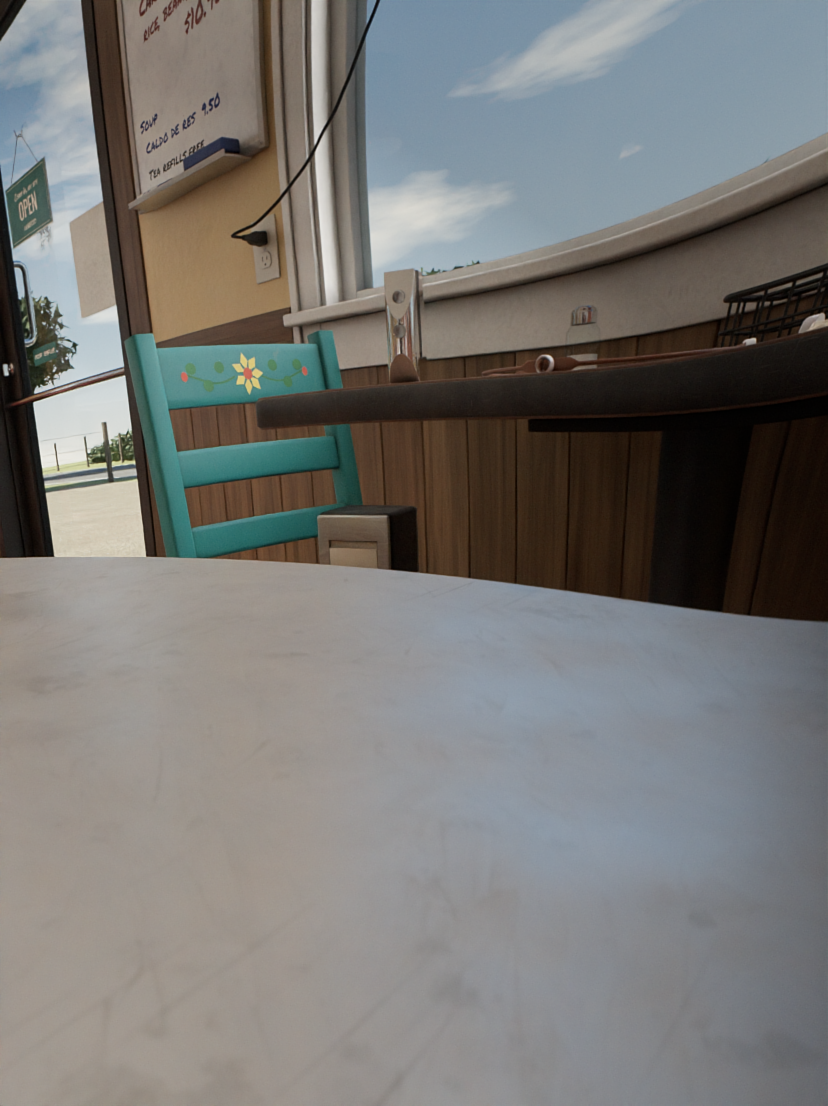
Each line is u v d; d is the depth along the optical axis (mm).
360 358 1259
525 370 558
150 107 1422
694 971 98
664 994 95
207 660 262
